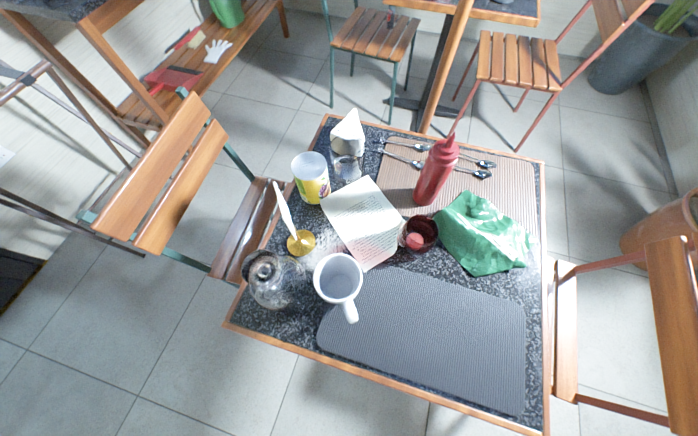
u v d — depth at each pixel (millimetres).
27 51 1076
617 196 1489
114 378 1098
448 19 1260
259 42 2155
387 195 616
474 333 482
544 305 508
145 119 1384
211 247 1357
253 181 992
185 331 1179
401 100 1771
